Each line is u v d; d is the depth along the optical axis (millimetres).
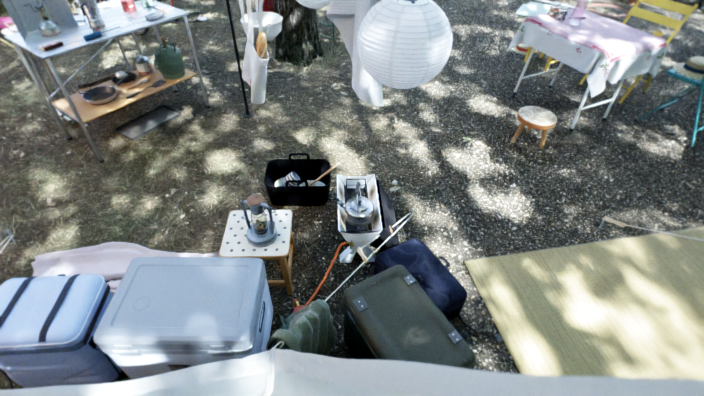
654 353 1793
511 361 1762
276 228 1868
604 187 2674
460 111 3367
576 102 3539
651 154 2972
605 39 2797
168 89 3521
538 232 2350
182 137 2974
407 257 1931
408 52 1091
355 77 1732
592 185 2683
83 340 1411
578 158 2909
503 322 1889
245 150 2872
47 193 2485
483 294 2003
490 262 2157
